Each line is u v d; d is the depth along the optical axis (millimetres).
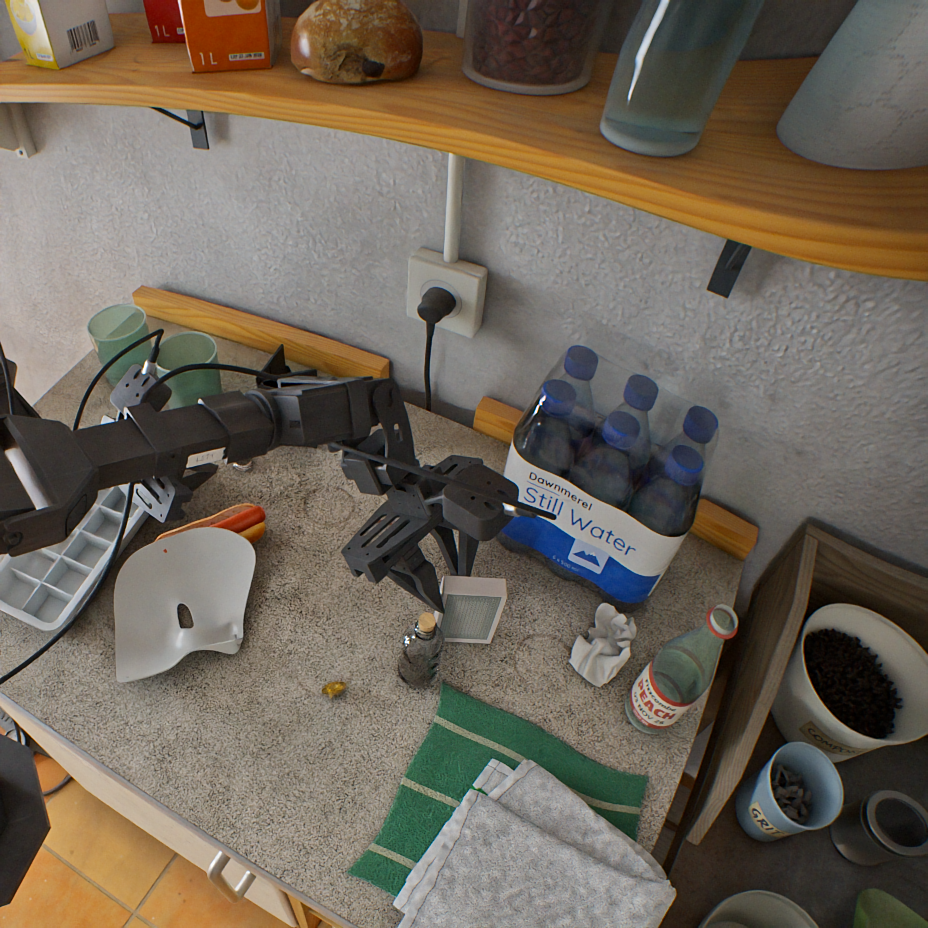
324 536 795
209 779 679
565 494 636
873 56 301
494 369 799
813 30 388
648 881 535
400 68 417
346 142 648
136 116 757
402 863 617
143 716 719
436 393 891
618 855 564
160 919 1480
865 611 606
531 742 651
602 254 586
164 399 673
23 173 951
